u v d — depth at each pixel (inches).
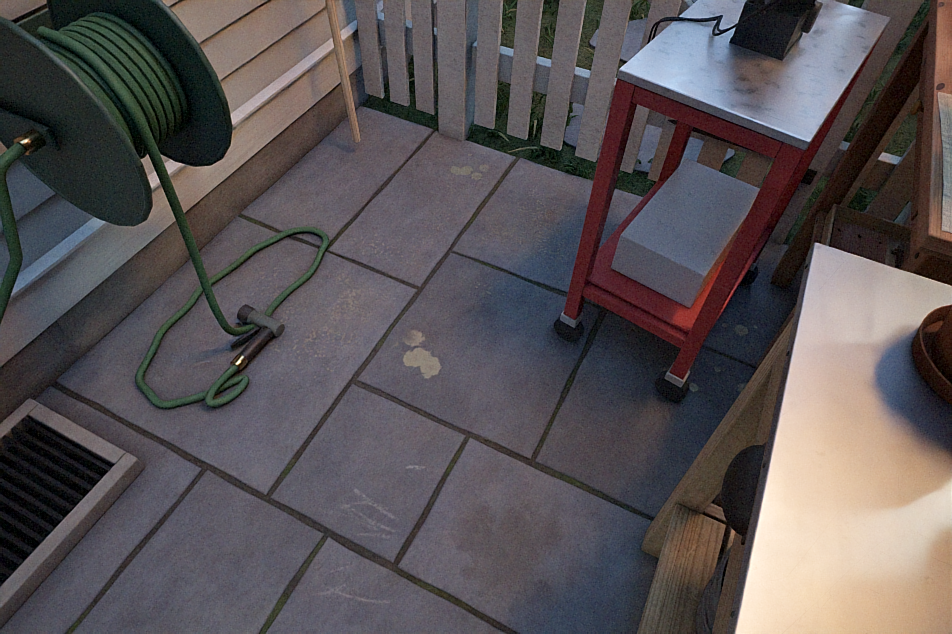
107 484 46.76
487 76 69.83
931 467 18.84
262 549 45.88
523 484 49.72
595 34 95.90
